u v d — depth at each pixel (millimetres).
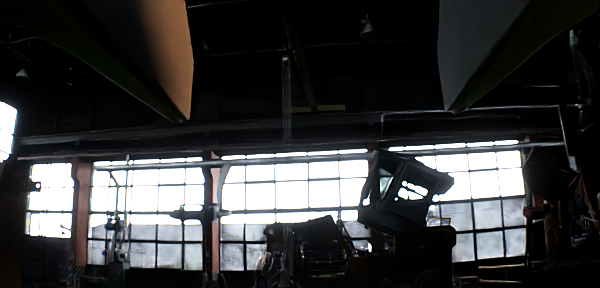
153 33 59
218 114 17705
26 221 18115
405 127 16927
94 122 18722
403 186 9908
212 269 15609
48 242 17544
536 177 6061
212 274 15555
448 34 68
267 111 17835
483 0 53
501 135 16327
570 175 5445
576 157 15634
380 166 11306
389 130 16978
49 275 17090
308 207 16562
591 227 5561
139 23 54
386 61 17777
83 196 17437
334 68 17978
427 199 9754
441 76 74
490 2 51
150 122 18414
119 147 18299
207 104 18274
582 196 5327
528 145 14694
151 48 58
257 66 18453
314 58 18216
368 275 9604
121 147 18285
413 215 9703
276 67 18324
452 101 69
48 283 16624
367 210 9997
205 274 14694
